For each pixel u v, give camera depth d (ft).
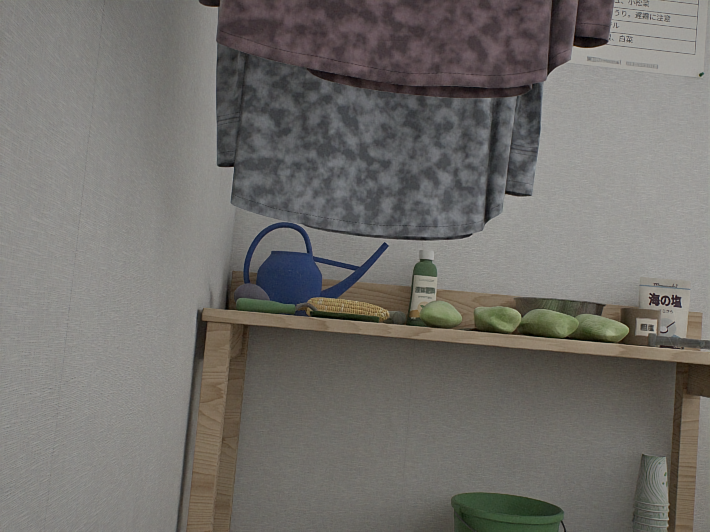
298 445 6.547
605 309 6.645
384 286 6.578
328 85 3.674
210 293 5.659
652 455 6.428
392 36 2.618
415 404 6.612
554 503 6.605
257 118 3.629
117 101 2.907
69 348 2.611
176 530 5.107
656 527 6.186
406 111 3.783
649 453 6.429
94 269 2.810
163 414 4.321
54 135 2.300
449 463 6.590
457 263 6.711
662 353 5.245
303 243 6.666
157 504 4.382
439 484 6.575
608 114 6.860
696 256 6.805
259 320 5.145
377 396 6.603
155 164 3.600
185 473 5.264
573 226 6.777
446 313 5.259
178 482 5.016
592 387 6.687
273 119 3.646
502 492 6.593
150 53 3.327
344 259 6.671
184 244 4.488
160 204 3.778
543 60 2.615
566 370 6.687
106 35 2.705
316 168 3.644
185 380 4.933
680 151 6.864
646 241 6.795
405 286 6.586
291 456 6.538
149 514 4.185
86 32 2.497
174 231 4.170
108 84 2.778
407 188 3.712
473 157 3.719
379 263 6.682
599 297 6.743
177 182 4.133
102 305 2.951
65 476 2.692
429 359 6.644
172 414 4.592
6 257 2.037
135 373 3.578
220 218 5.820
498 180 3.727
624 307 6.654
